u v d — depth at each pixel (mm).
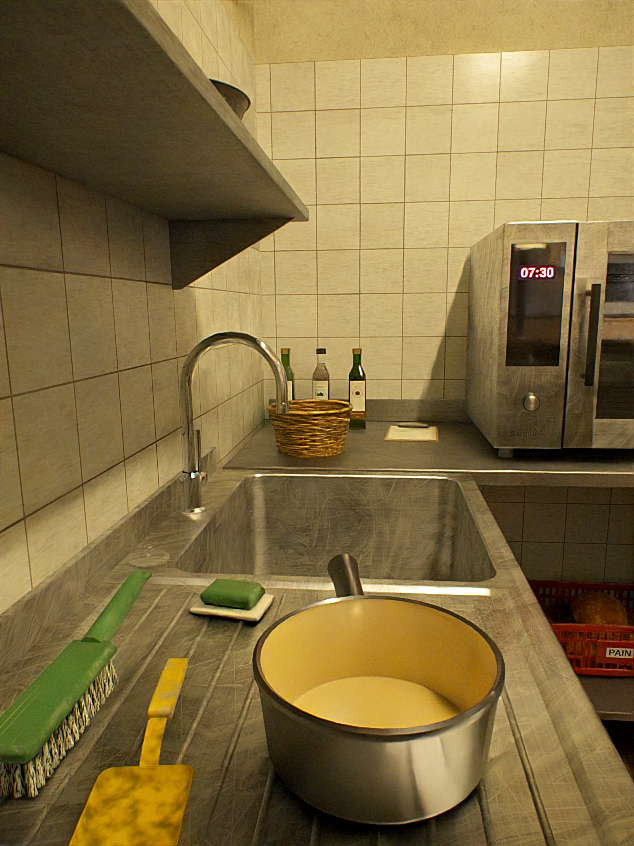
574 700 640
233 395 1817
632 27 1939
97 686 645
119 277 1028
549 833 483
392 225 2125
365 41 2022
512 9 1962
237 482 1466
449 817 503
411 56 2017
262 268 2197
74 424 883
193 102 543
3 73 473
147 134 639
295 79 2066
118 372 1028
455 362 2193
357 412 2070
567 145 2022
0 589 715
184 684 685
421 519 1515
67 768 561
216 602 835
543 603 1944
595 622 1871
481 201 2081
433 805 489
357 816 487
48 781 546
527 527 2283
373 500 1520
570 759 563
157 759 547
